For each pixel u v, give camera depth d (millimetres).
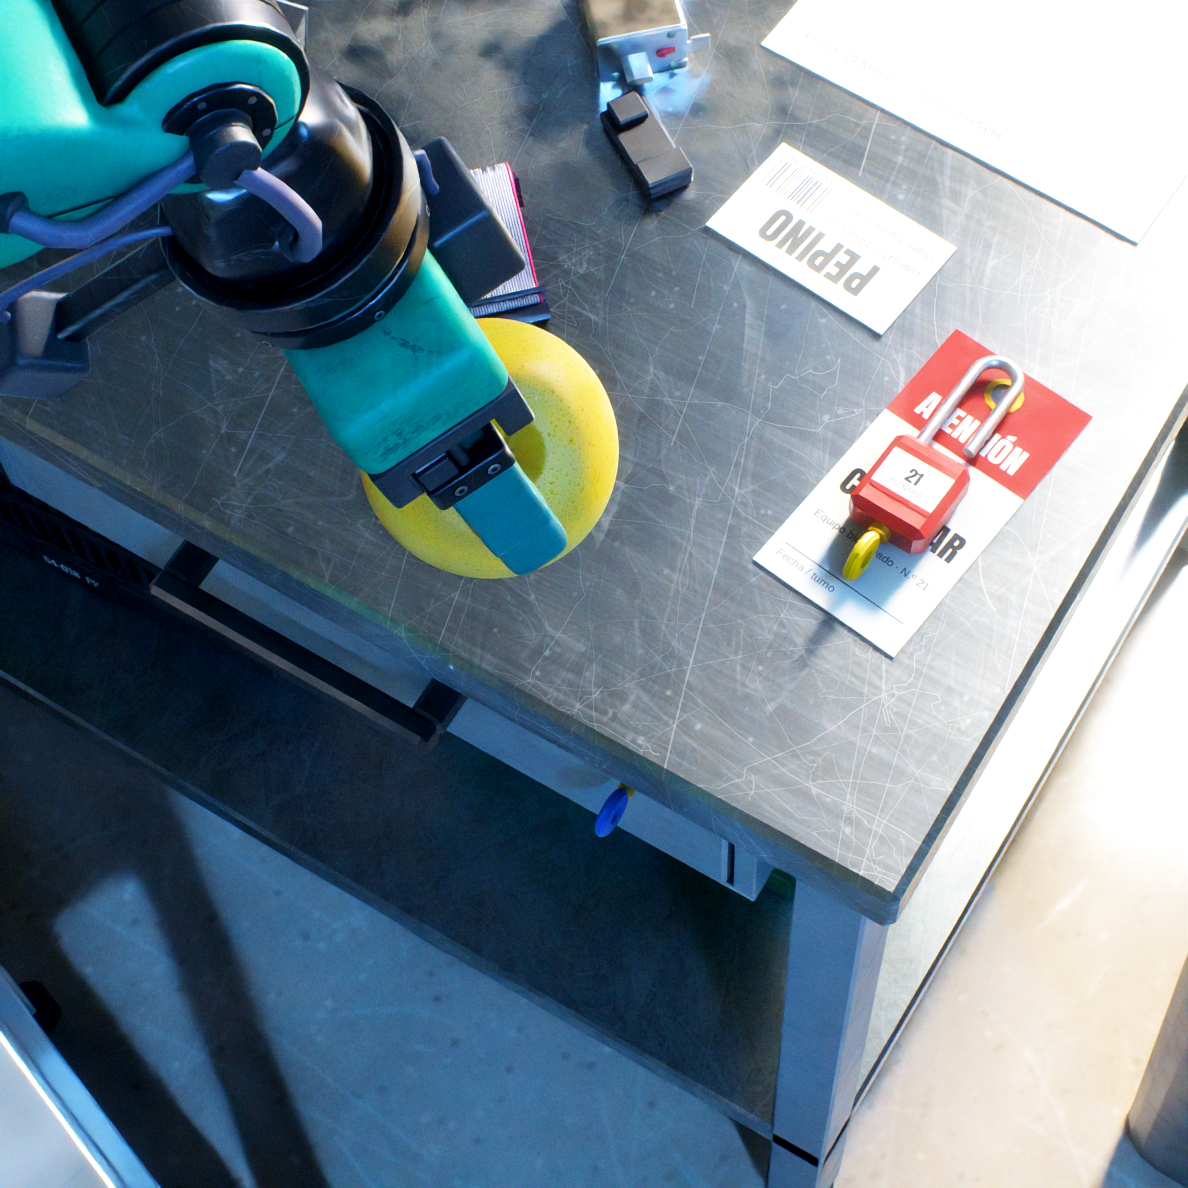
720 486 1042
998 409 1041
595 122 1137
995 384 1059
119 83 524
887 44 1150
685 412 1060
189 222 583
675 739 988
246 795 1692
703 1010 1606
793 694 996
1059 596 1011
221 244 582
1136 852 1855
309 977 1837
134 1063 1810
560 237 1107
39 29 529
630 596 1020
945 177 1114
